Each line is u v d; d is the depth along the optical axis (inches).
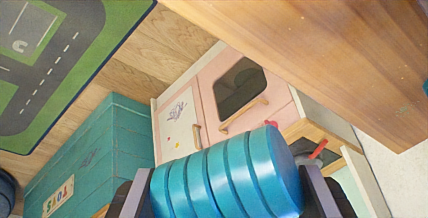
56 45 48.19
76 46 48.89
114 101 55.90
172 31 49.83
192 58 54.32
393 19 12.56
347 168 43.30
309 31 12.44
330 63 13.88
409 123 18.37
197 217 4.97
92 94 56.85
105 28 47.42
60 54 49.48
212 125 46.03
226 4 11.06
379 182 41.00
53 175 65.14
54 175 64.76
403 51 13.97
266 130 4.89
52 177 65.21
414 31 13.18
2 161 66.77
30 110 57.09
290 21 11.97
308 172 5.49
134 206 4.85
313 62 13.69
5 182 67.54
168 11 47.19
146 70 54.74
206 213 4.86
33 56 48.94
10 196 68.69
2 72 50.14
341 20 12.26
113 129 53.10
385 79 15.18
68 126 61.95
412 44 13.72
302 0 11.37
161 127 54.47
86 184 53.62
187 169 5.12
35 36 46.48
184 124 50.39
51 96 55.46
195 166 5.08
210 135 45.69
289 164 5.23
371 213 35.54
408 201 37.99
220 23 11.60
